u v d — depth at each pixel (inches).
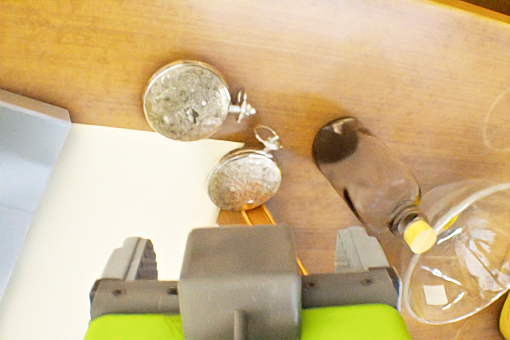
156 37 12.49
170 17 12.37
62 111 12.31
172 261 15.82
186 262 6.71
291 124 14.86
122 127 13.32
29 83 12.01
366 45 14.40
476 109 16.82
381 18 14.14
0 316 14.78
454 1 15.76
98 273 15.19
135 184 14.20
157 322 7.09
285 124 14.80
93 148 13.32
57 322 15.54
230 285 6.35
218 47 13.11
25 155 12.04
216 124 13.30
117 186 14.06
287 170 15.57
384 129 15.99
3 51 11.45
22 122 11.64
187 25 12.59
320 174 16.03
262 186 14.69
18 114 11.53
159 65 12.85
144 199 14.51
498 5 27.06
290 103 14.53
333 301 7.46
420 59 15.18
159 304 7.54
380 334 6.67
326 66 14.33
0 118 11.42
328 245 17.56
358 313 7.11
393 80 15.24
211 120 13.19
